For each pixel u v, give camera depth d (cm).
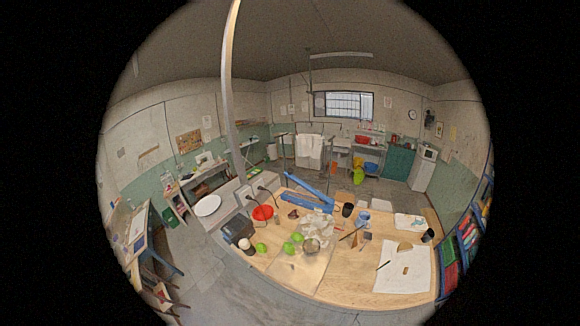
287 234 62.6
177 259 70.8
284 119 332.0
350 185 231.6
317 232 60.3
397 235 46.4
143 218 46.0
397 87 143.1
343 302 23.4
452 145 62.5
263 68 189.6
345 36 70.6
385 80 151.7
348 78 195.7
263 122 333.0
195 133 169.6
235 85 216.7
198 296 39.5
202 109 167.9
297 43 102.8
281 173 299.0
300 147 167.4
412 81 109.5
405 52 45.7
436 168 119.3
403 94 142.5
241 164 57.1
